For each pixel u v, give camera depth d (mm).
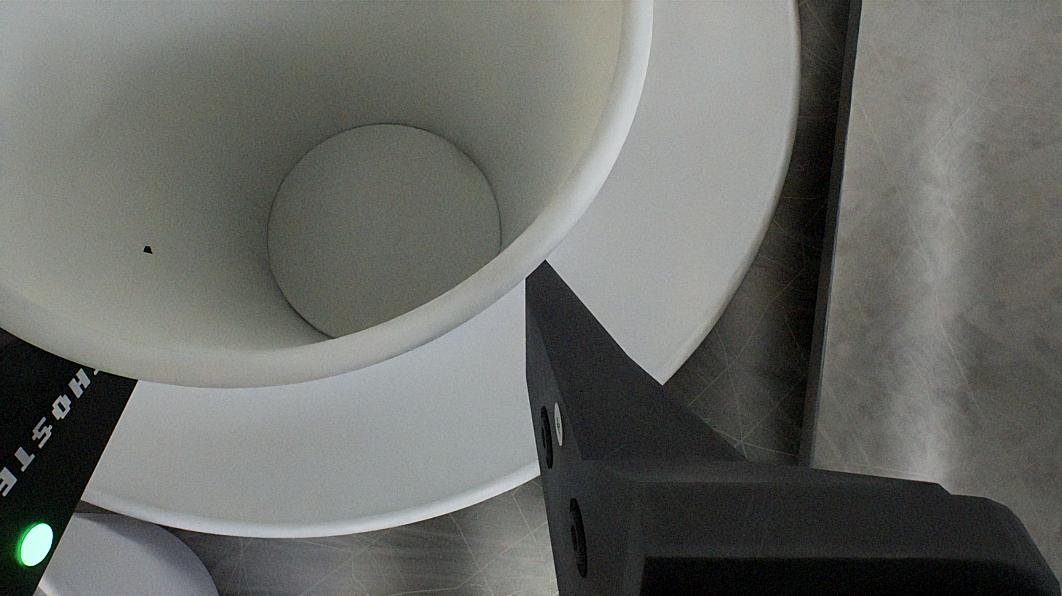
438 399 188
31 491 101
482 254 189
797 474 59
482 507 195
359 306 185
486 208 191
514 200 168
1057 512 139
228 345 97
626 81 82
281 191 189
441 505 161
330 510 164
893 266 142
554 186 106
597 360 91
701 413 203
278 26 149
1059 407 142
